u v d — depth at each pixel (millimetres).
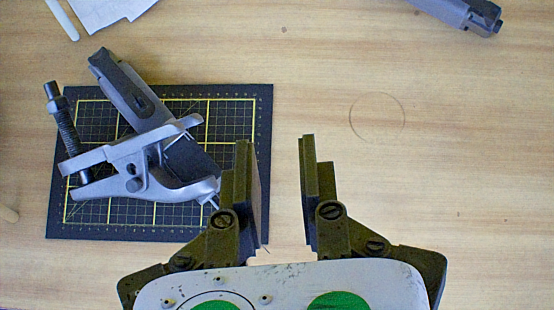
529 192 708
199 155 697
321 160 731
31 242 723
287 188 725
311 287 225
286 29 778
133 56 780
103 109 759
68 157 745
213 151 737
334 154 732
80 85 773
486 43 760
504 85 744
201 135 743
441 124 735
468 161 722
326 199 273
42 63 785
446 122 736
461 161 722
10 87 779
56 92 694
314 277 228
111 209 725
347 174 725
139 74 773
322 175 284
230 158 734
